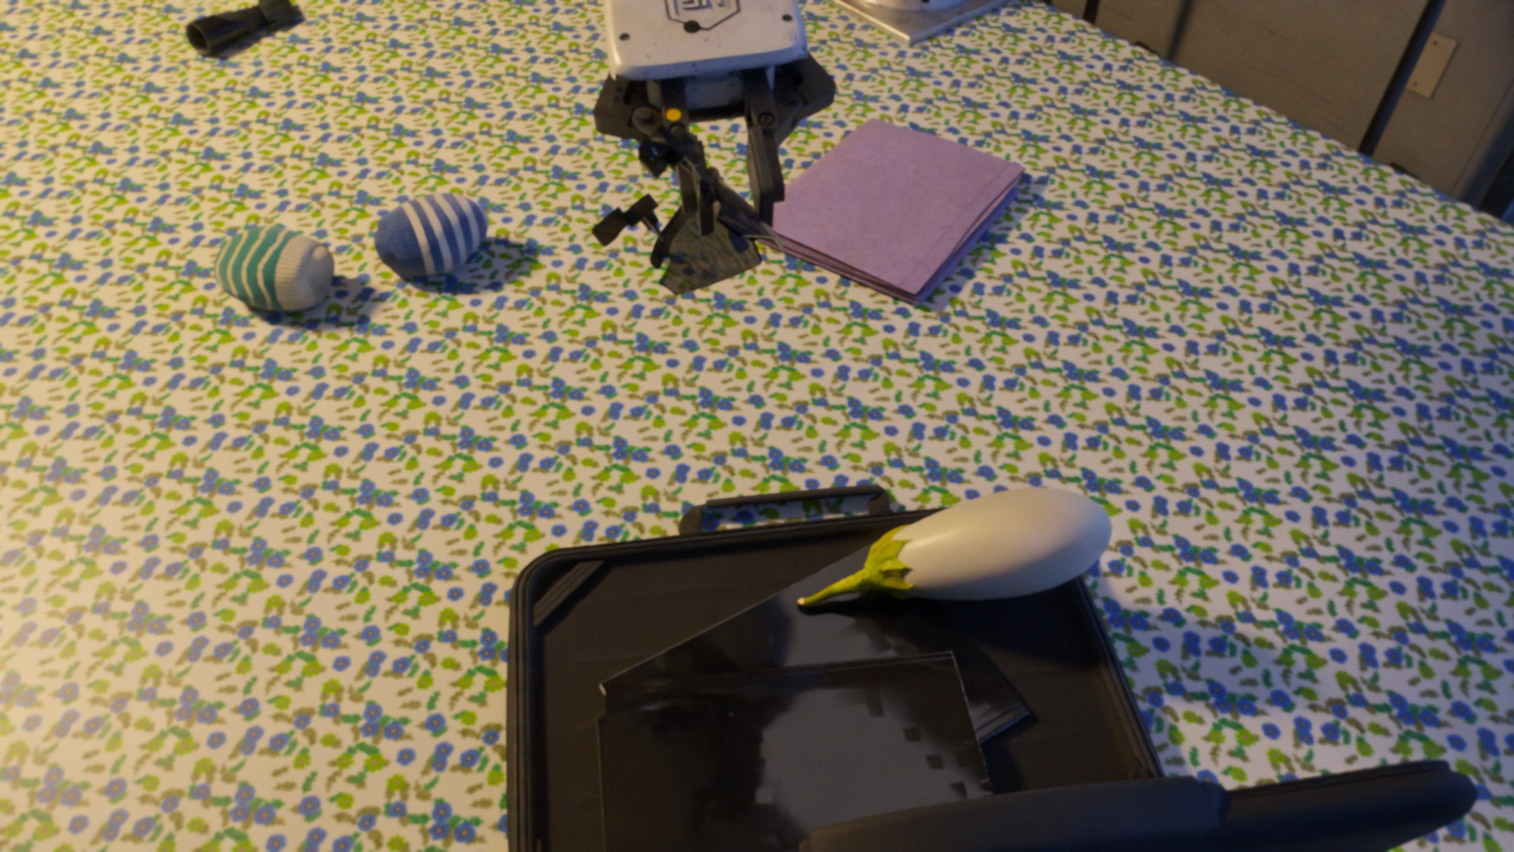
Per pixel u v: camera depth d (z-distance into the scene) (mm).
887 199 1003
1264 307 940
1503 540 771
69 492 769
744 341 894
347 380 852
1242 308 939
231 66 1175
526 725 638
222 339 881
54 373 850
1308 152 1110
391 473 789
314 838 606
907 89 1172
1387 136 2142
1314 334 918
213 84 1149
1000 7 1309
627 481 790
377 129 1095
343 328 893
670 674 664
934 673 658
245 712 658
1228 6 2267
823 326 909
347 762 638
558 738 641
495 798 626
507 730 640
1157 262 979
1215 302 943
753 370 871
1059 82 1191
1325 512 785
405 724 656
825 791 602
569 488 784
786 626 689
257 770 633
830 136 1105
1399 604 732
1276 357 897
